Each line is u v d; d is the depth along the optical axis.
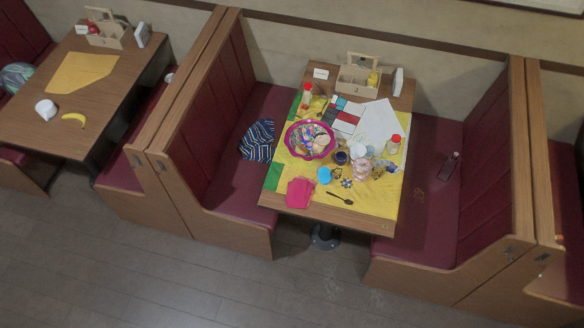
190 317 2.456
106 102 2.433
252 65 2.815
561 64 2.140
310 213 2.011
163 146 1.856
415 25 2.201
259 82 2.884
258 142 2.559
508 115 2.013
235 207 2.339
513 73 2.088
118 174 2.471
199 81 2.081
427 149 2.548
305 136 2.235
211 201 2.362
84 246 2.715
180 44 2.836
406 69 2.472
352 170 2.144
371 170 2.108
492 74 2.327
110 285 2.568
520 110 1.950
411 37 2.263
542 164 1.778
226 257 2.663
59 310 2.484
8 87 2.629
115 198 2.474
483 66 2.299
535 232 1.612
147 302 2.507
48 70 2.592
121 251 2.693
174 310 2.479
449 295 2.291
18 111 2.403
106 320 2.449
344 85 2.396
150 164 1.929
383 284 2.439
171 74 2.915
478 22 2.083
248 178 2.445
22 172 2.609
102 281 2.582
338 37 2.413
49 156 2.847
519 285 1.924
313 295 2.521
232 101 2.537
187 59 2.171
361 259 2.645
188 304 2.499
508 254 1.655
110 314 2.469
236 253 2.678
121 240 2.736
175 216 2.444
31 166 2.705
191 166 2.158
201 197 2.325
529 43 2.100
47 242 2.733
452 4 2.041
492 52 2.199
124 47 2.694
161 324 2.434
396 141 2.079
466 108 2.601
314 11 2.306
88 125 2.336
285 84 2.885
